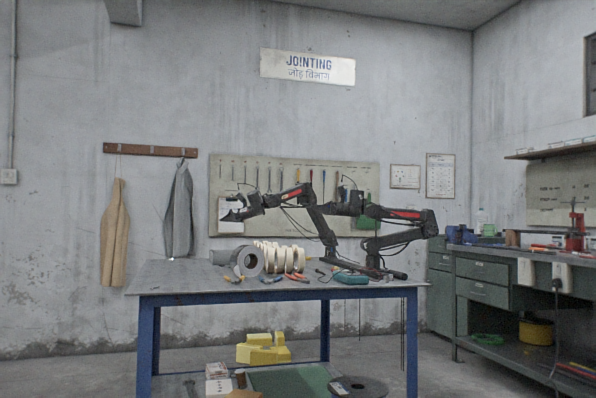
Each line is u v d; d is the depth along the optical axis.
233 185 3.773
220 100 3.795
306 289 1.524
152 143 3.633
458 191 4.423
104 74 3.549
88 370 3.115
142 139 3.613
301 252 1.876
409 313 1.674
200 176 3.731
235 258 1.729
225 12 3.828
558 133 3.474
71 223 3.454
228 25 3.832
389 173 4.221
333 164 4.031
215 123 3.778
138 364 1.407
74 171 3.470
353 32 4.154
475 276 3.206
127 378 2.973
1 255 3.320
